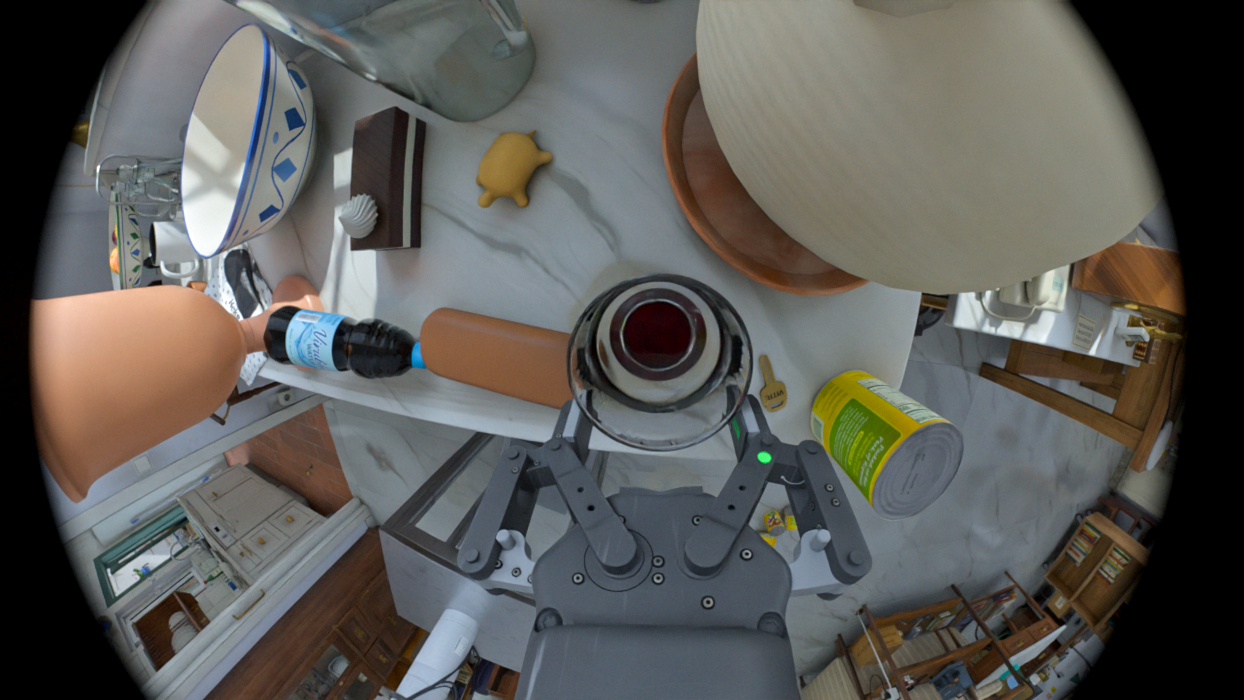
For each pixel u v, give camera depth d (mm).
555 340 220
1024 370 721
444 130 219
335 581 1247
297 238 269
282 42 181
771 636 50
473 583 471
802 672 1716
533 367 224
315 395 1380
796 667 1692
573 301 244
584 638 51
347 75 210
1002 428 979
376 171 195
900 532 1225
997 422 980
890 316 207
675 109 178
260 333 230
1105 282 152
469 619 515
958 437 126
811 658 1637
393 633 1393
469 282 252
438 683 325
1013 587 1038
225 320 178
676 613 69
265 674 577
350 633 1065
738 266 195
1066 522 984
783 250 205
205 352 149
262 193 170
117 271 222
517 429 282
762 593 69
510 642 529
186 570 1097
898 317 206
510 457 126
